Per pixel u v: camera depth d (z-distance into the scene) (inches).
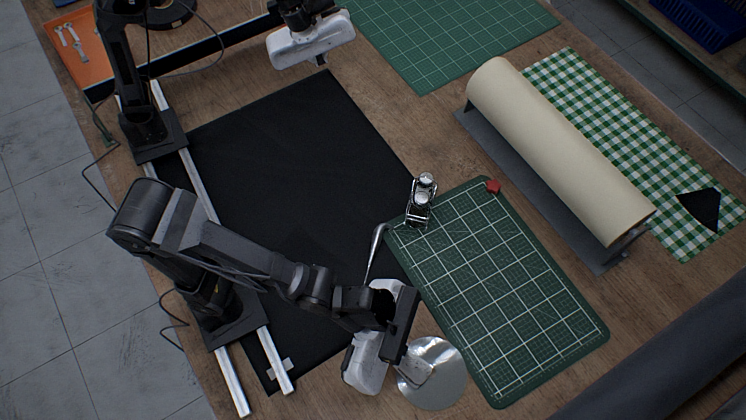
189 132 49.66
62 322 74.50
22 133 89.89
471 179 47.59
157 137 46.92
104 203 83.70
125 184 46.87
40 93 94.11
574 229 45.25
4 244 80.05
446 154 48.98
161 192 26.03
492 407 38.41
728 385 39.44
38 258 79.06
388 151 49.01
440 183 47.46
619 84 53.42
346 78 53.20
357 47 55.26
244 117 50.61
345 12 43.15
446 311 41.69
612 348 40.62
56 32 55.30
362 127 50.28
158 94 50.96
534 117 42.03
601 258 44.00
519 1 58.85
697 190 47.09
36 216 82.41
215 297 35.05
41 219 82.17
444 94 52.41
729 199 47.11
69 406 69.21
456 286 42.70
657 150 49.55
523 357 40.07
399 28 56.53
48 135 89.79
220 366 38.74
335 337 40.65
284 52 44.67
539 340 40.71
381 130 50.17
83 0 57.94
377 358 34.02
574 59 54.91
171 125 48.76
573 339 40.79
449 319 41.38
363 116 50.91
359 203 46.32
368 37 55.81
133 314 75.22
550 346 40.50
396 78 53.31
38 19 56.43
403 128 50.33
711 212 46.22
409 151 49.07
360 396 38.63
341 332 40.84
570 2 107.70
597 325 41.35
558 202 46.50
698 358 32.12
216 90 52.17
